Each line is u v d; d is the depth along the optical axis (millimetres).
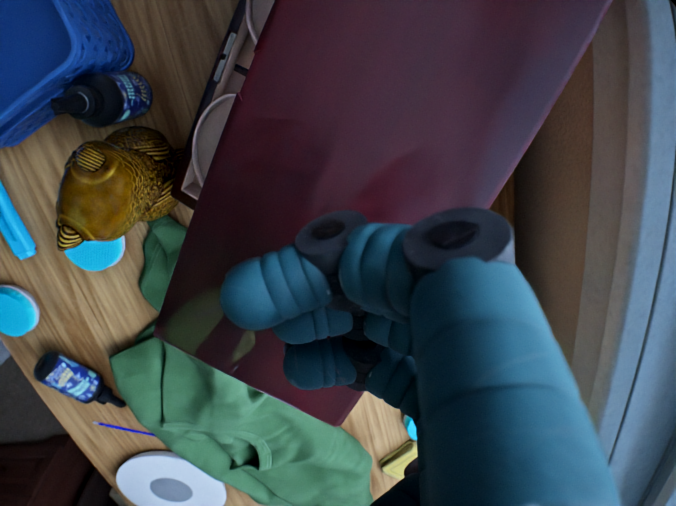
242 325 59
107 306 443
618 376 295
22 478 1325
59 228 254
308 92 123
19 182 372
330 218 62
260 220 141
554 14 104
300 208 137
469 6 107
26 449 1483
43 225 394
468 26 109
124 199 256
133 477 563
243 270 58
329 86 121
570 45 107
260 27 220
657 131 207
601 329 325
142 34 322
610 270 298
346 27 114
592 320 337
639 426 330
